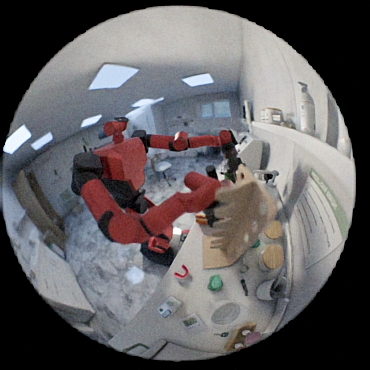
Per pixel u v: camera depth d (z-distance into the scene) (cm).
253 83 55.9
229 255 29.9
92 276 73.1
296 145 23.5
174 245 108.7
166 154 444.1
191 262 33.8
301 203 19.9
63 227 148.8
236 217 21.9
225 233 26.5
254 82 51.9
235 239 26.0
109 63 38.0
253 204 16.7
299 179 23.3
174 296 21.8
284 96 19.2
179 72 110.6
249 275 21.6
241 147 82.5
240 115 244.0
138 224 22.5
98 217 20.8
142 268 97.6
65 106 58.8
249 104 90.8
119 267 96.5
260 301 9.7
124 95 153.9
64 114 75.0
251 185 16.5
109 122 30.7
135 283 78.3
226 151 49.8
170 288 25.0
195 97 288.5
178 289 24.4
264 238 29.8
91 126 259.1
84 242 128.5
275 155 50.8
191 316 13.2
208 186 25.9
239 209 20.3
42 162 110.1
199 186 28.9
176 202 26.5
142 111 328.9
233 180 69.0
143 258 110.6
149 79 118.6
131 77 92.4
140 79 109.0
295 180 26.6
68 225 169.1
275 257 19.0
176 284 26.3
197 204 25.2
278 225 28.8
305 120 8.1
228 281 23.0
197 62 78.0
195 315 13.4
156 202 208.7
